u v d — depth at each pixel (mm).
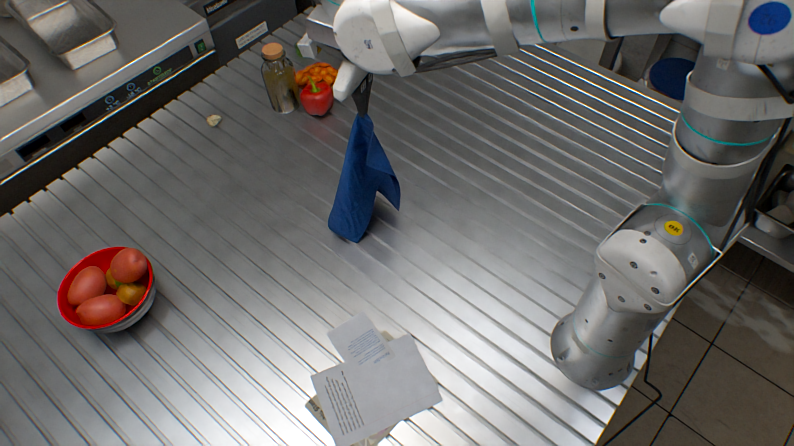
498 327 1124
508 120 1445
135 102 1511
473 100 1489
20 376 1081
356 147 1063
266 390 1060
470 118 1463
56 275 1206
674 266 724
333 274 1198
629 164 1357
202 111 1480
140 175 1362
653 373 1853
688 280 741
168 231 1267
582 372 1037
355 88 891
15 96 1358
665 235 739
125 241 1253
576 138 1407
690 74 673
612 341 916
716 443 1727
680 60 2231
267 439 1009
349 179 1110
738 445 1722
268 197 1317
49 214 1298
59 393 1062
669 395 1811
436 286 1178
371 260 1216
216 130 1441
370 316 1141
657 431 1750
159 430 1021
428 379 1065
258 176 1368
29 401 1054
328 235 1254
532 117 1450
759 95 580
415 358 1089
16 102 1361
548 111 1461
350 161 1079
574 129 1431
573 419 1020
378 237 1249
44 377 1080
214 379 1085
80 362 1096
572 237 1241
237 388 1062
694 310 1978
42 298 1176
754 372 1850
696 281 818
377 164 1046
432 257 1232
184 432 1018
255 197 1332
